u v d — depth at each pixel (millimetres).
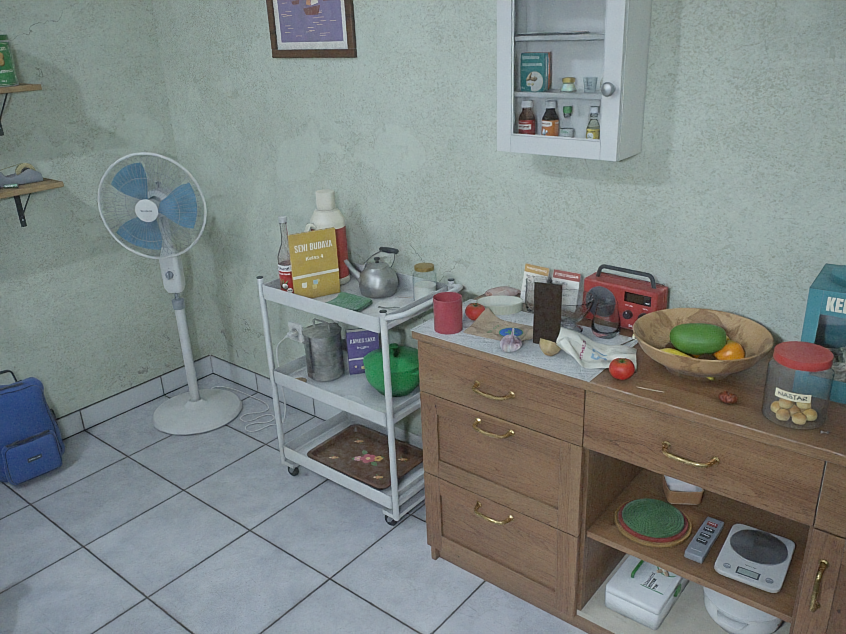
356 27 2420
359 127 2554
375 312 2391
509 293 2251
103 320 3211
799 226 1752
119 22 2992
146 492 2796
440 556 2388
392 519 2521
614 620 2001
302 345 3172
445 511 2250
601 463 1924
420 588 2266
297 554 2434
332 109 2609
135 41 3060
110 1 2946
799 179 1719
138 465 2971
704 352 1706
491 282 2401
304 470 2890
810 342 1589
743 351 1714
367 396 2553
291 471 2838
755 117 1737
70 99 2906
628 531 1918
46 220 2932
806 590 1564
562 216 2154
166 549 2485
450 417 2092
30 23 2736
